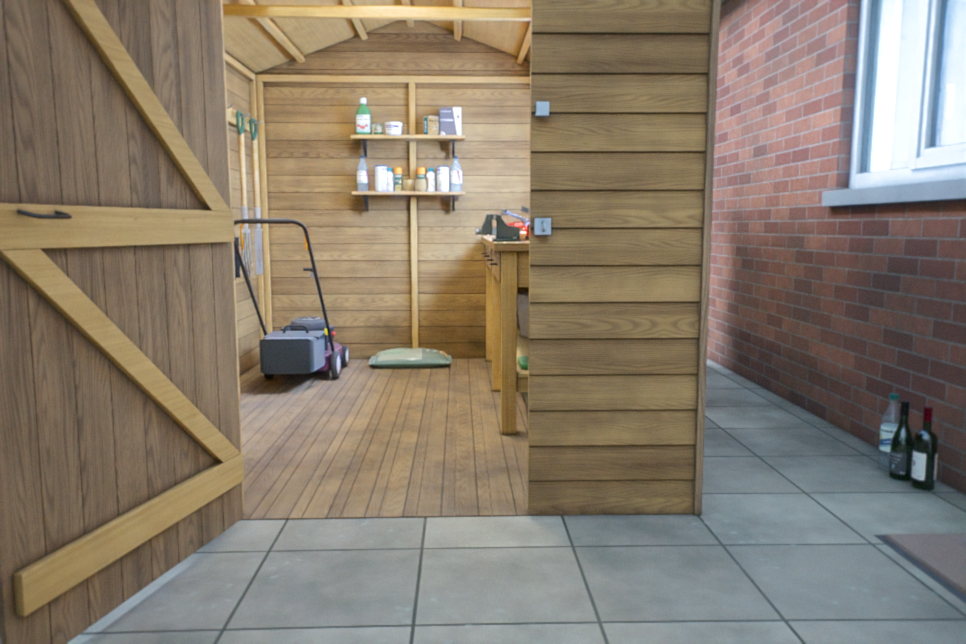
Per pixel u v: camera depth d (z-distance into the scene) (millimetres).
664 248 2499
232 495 2463
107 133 1867
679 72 2432
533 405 2551
